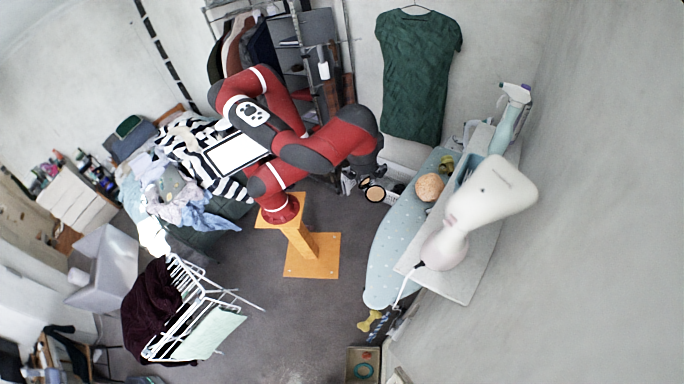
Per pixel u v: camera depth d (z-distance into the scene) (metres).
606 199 0.129
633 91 0.089
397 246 0.873
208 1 0.980
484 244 0.481
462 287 0.430
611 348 0.051
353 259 1.735
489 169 0.283
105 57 1.595
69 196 1.739
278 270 1.747
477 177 0.283
